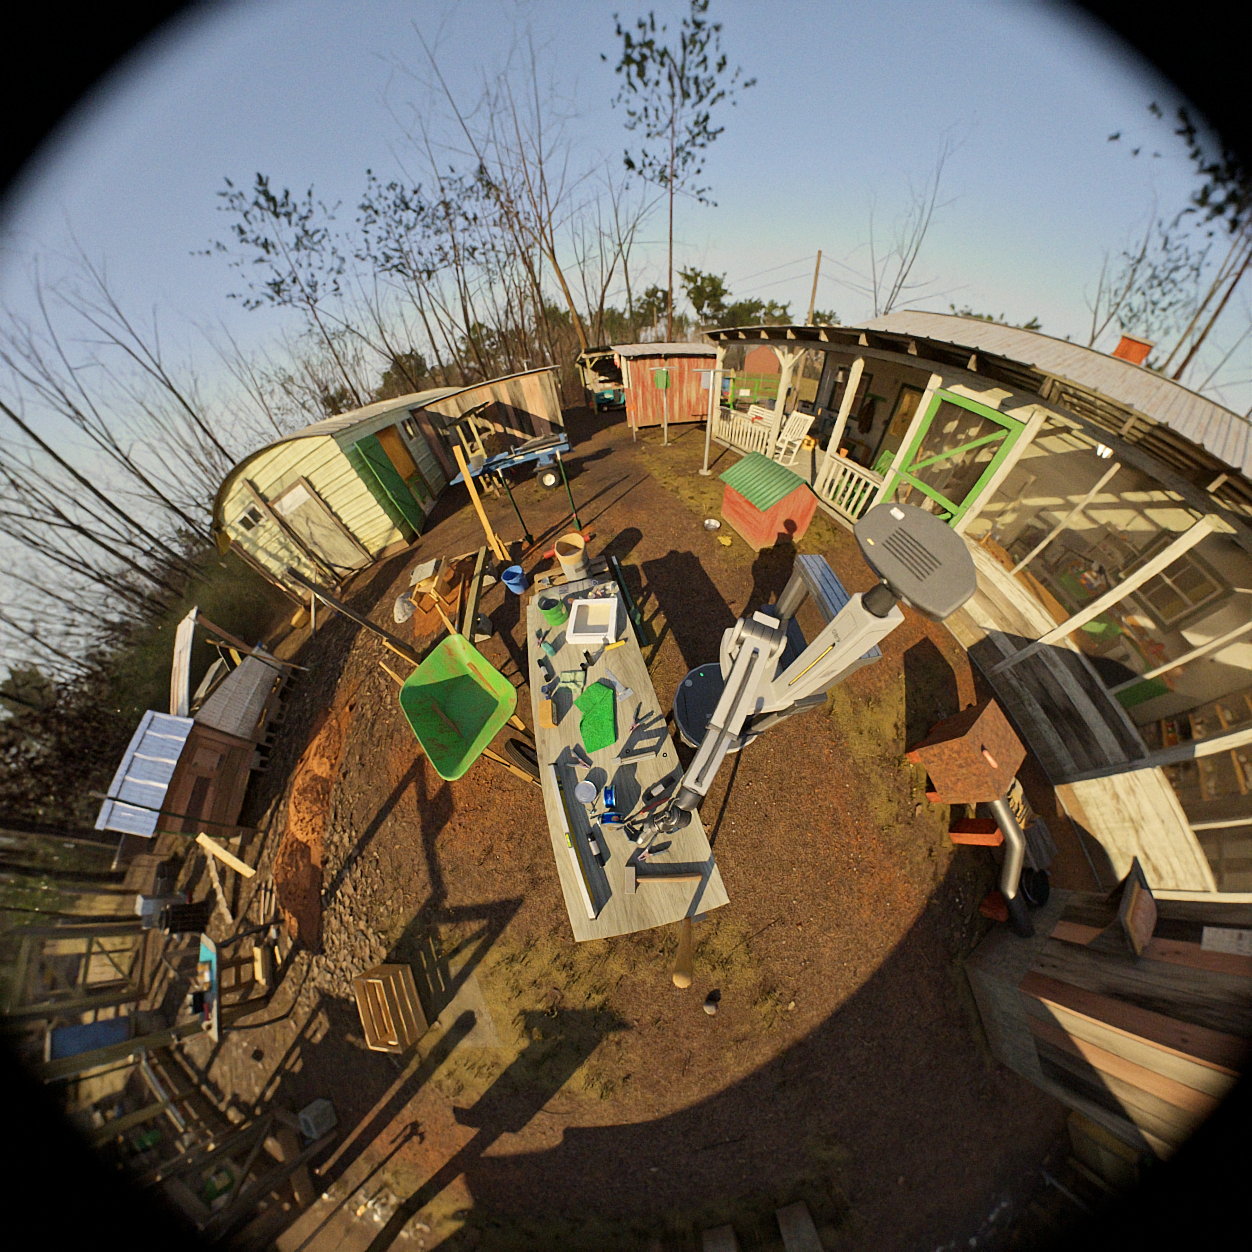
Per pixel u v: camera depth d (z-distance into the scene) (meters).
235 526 1.727
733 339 3.173
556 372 10.438
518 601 2.545
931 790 1.026
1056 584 1.102
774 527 2.434
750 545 2.670
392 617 2.654
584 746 0.972
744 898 0.975
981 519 2.101
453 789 1.466
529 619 1.402
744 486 2.402
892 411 3.143
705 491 3.618
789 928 0.807
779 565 2.536
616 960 0.810
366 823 1.228
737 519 2.749
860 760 1.333
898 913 0.658
